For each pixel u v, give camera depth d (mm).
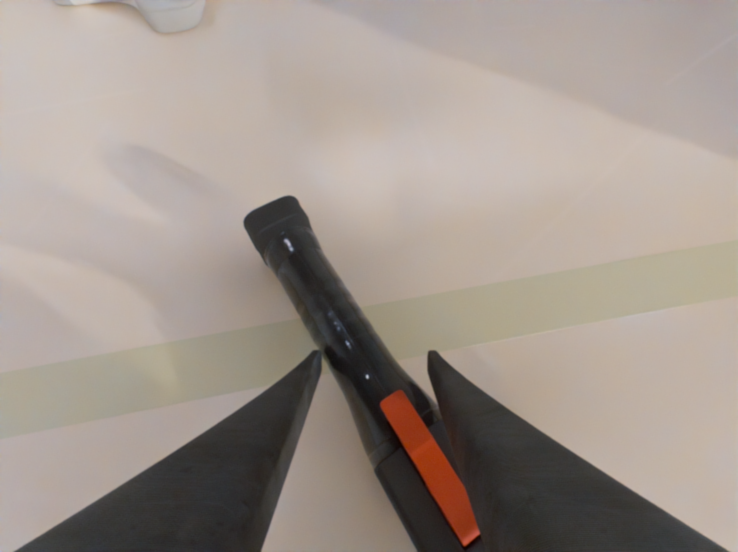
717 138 237
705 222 206
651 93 260
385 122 250
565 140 239
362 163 232
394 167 230
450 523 109
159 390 166
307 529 140
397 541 138
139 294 190
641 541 55
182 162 235
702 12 308
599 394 162
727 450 151
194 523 58
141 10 294
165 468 72
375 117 253
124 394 165
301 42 298
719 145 234
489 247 200
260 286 191
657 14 308
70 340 178
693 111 250
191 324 181
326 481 148
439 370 127
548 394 163
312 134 246
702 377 165
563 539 55
